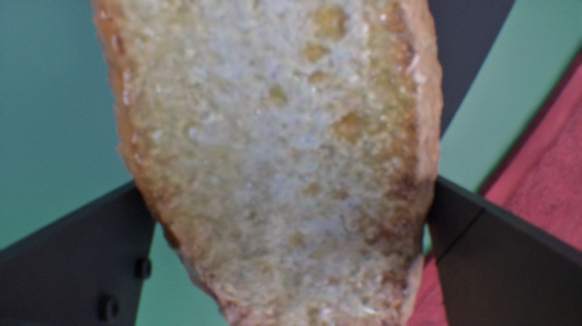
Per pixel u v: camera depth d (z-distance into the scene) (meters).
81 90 0.102
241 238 0.091
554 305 0.051
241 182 0.086
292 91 0.078
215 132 0.079
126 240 0.089
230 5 0.070
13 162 0.108
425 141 0.087
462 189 0.093
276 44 0.073
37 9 0.091
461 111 0.124
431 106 0.085
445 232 0.097
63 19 0.093
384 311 0.109
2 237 0.118
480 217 0.078
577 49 0.121
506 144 0.133
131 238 0.092
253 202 0.089
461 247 0.087
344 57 0.077
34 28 0.093
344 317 0.109
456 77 0.118
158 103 0.074
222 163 0.082
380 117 0.083
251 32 0.072
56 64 0.098
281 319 0.105
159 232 0.126
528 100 0.127
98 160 0.112
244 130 0.081
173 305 0.141
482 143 0.131
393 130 0.085
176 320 0.145
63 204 0.117
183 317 0.145
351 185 0.090
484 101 0.124
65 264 0.062
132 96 0.071
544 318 0.053
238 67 0.074
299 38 0.074
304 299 0.104
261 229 0.091
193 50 0.072
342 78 0.079
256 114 0.079
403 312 0.108
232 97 0.077
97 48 0.098
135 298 0.093
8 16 0.090
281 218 0.091
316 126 0.082
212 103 0.077
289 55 0.074
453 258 0.091
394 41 0.075
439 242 0.101
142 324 0.144
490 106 0.125
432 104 0.085
